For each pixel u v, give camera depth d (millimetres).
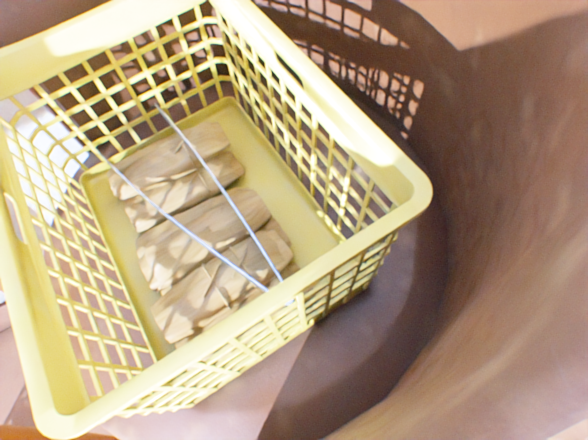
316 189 476
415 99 454
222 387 382
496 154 311
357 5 446
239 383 382
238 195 423
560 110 218
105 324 424
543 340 98
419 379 222
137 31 428
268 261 366
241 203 417
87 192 495
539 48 251
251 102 485
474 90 346
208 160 465
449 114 403
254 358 372
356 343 388
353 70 518
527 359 93
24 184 690
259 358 365
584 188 159
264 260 384
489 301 197
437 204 461
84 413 219
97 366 290
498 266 235
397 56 446
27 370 234
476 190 353
